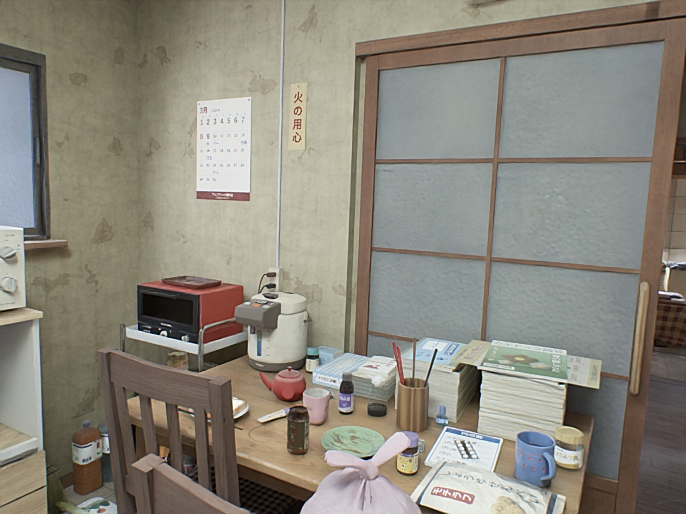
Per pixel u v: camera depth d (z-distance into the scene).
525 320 1.601
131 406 1.440
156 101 2.314
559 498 1.025
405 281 1.795
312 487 1.096
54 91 2.037
